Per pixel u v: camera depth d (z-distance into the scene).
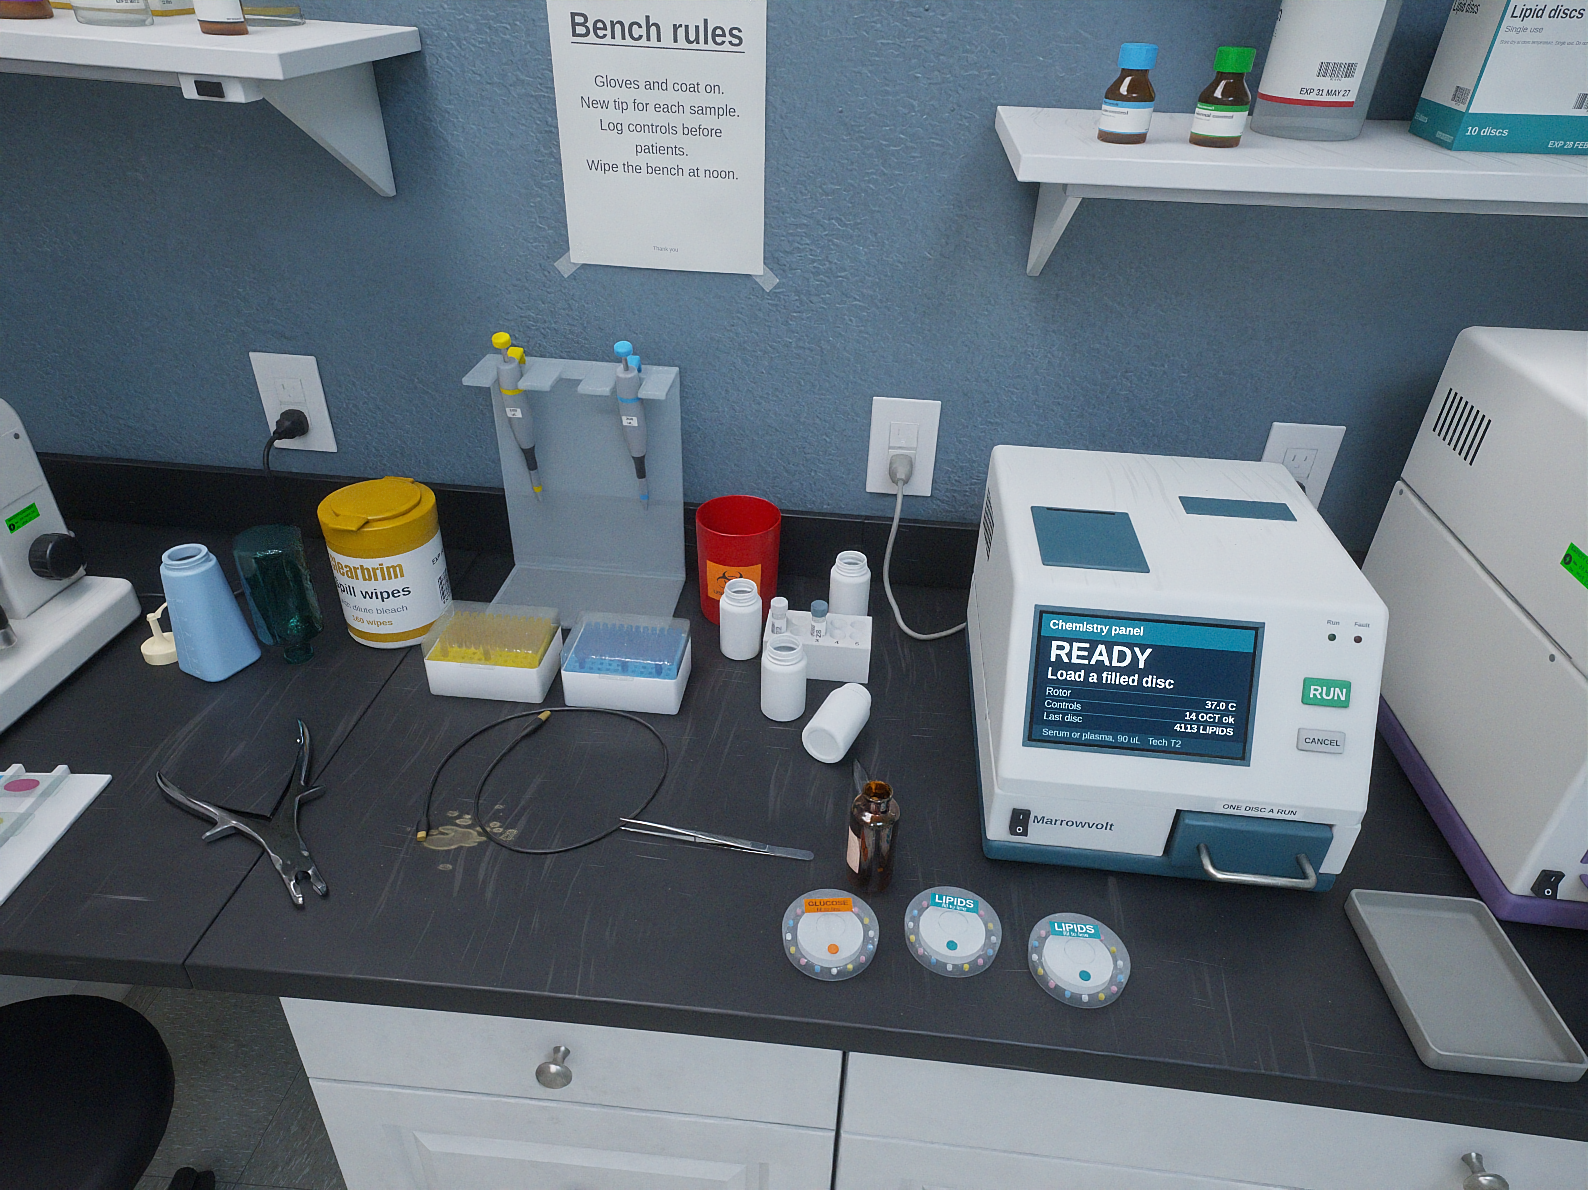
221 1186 1.526
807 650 1.109
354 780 0.974
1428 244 1.053
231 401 1.270
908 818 0.956
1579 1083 0.764
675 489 1.280
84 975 0.820
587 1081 0.890
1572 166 0.795
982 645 1.022
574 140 1.069
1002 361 1.155
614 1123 0.921
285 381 1.242
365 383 1.241
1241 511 0.955
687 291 1.144
